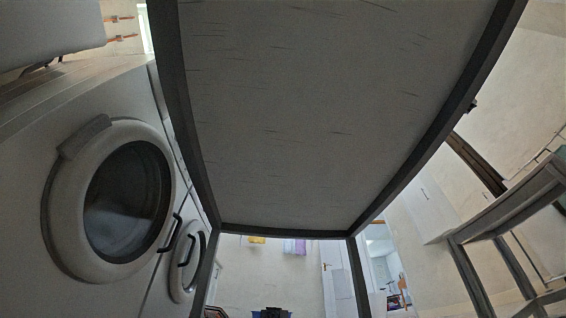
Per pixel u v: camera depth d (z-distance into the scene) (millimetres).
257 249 2945
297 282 2582
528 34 691
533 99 739
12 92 238
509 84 922
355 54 341
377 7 272
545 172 223
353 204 744
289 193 684
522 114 833
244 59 355
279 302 2306
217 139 506
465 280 365
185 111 402
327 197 703
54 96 238
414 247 1858
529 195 254
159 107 560
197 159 514
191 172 541
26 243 147
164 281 623
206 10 282
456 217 1344
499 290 773
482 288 318
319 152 536
